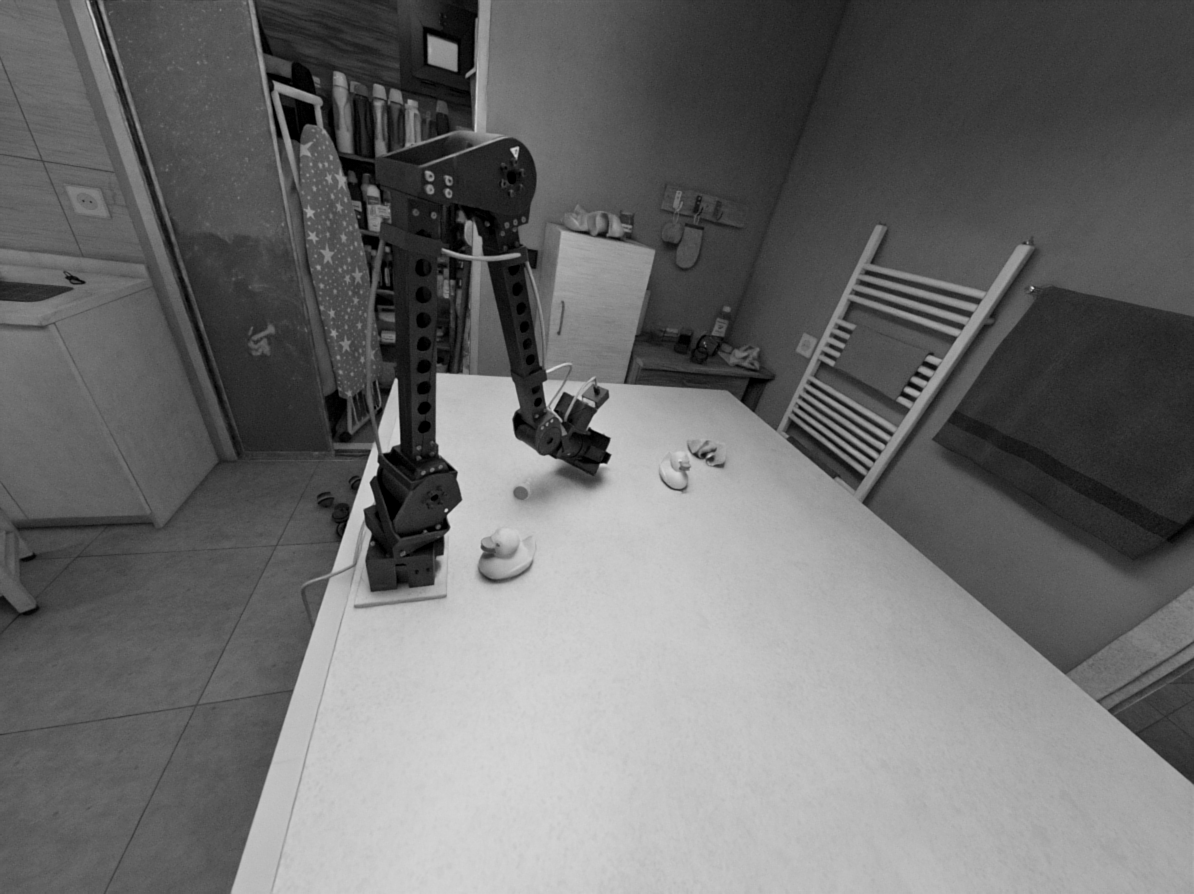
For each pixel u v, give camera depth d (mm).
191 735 1031
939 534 1269
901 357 1308
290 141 1548
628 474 937
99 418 1254
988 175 1153
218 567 1440
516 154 392
